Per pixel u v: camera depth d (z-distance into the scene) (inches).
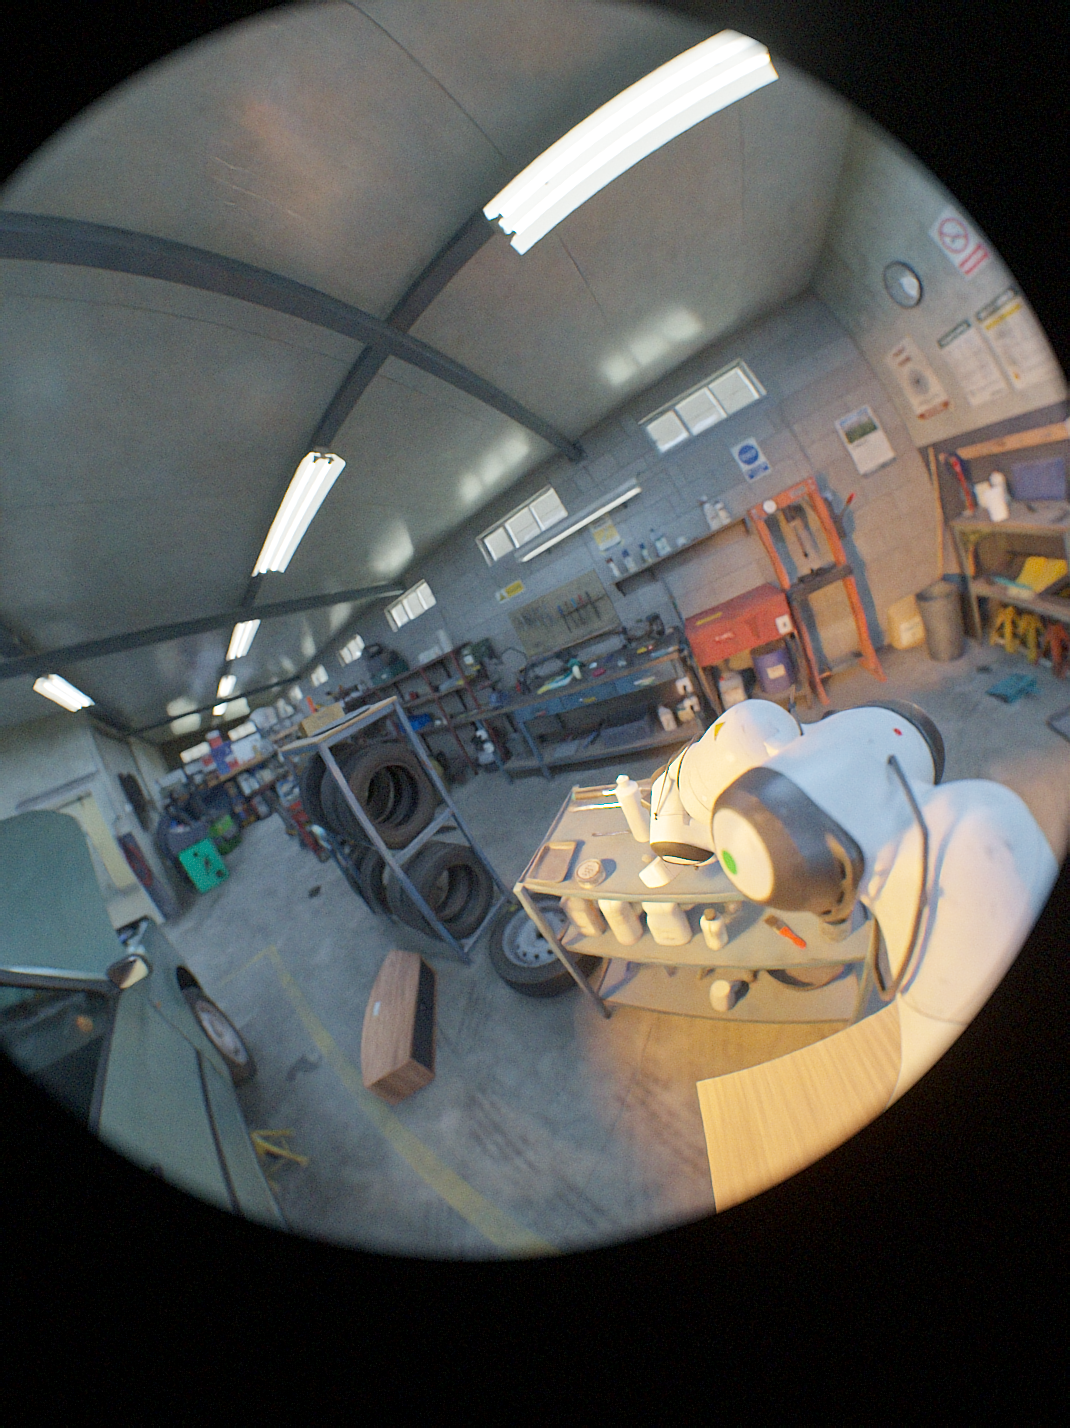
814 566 67.93
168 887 102.81
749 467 72.92
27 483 24.36
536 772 125.72
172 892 103.66
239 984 50.34
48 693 62.88
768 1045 12.47
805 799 4.84
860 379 44.06
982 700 21.36
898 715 4.97
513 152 18.50
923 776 3.63
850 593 55.74
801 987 14.16
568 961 28.48
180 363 29.03
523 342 54.42
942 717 28.18
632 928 25.70
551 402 78.03
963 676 28.22
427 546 144.74
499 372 61.16
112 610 65.73
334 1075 25.50
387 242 27.48
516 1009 34.68
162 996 20.02
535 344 55.80
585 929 29.58
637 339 60.66
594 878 25.81
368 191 19.97
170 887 105.49
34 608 43.15
